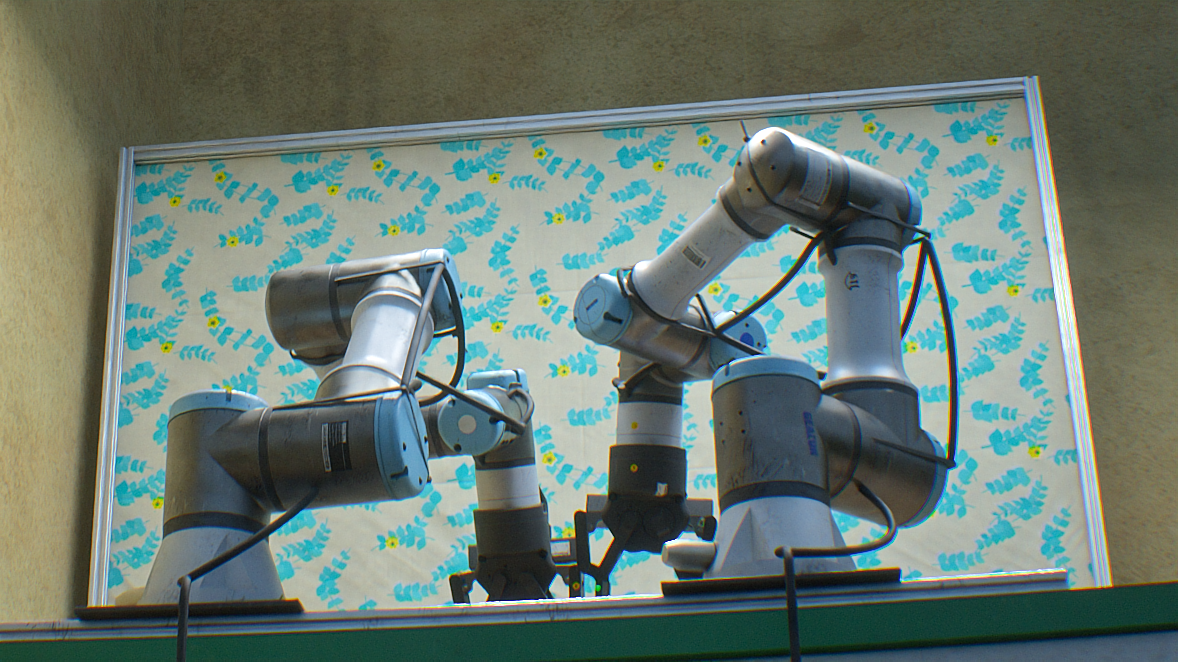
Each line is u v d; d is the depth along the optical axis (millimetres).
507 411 2269
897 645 1694
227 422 1936
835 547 1758
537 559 2327
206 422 1936
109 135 3297
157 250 3129
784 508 1804
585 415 2895
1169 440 3074
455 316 2110
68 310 3034
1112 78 3373
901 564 2721
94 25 3276
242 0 3771
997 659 1681
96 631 1827
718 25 3561
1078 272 3228
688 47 3552
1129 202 3266
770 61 3510
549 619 1763
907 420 1929
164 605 1810
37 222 2944
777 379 1866
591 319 2101
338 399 1917
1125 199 3270
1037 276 2879
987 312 2867
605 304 2091
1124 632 1672
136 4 3503
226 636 1790
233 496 1904
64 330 3009
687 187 3035
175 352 3044
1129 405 3112
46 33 3056
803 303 2920
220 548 1873
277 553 2873
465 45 3638
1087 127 3341
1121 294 3197
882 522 1940
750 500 1820
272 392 2989
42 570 2826
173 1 3721
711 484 2818
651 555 2785
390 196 3108
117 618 1827
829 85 3467
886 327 1977
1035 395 2799
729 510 1832
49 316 2954
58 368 2969
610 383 2912
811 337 2894
